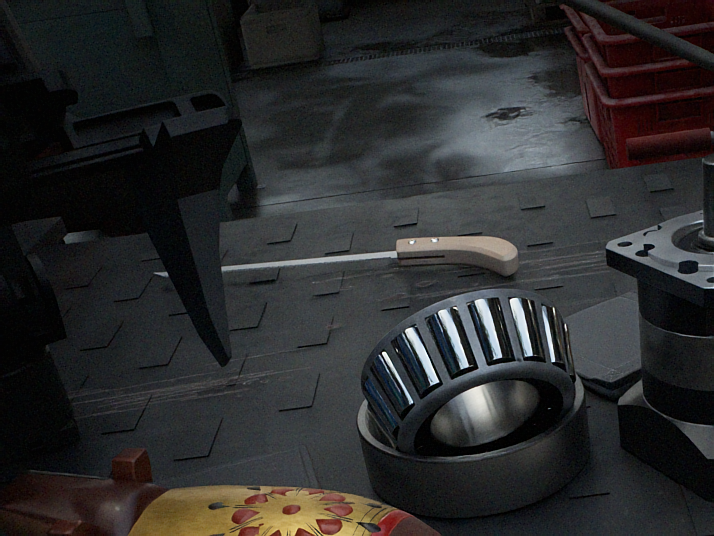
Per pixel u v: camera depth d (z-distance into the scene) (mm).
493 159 3825
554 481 573
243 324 837
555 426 564
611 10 963
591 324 721
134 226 3686
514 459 552
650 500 563
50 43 3141
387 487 580
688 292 499
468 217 987
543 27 5890
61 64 3174
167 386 760
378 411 556
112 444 695
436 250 874
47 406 684
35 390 674
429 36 6103
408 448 559
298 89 5306
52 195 2869
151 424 713
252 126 4747
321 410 699
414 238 893
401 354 533
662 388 551
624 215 941
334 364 756
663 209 938
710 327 516
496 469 551
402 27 6483
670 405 552
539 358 534
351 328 806
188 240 367
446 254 874
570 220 948
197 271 368
